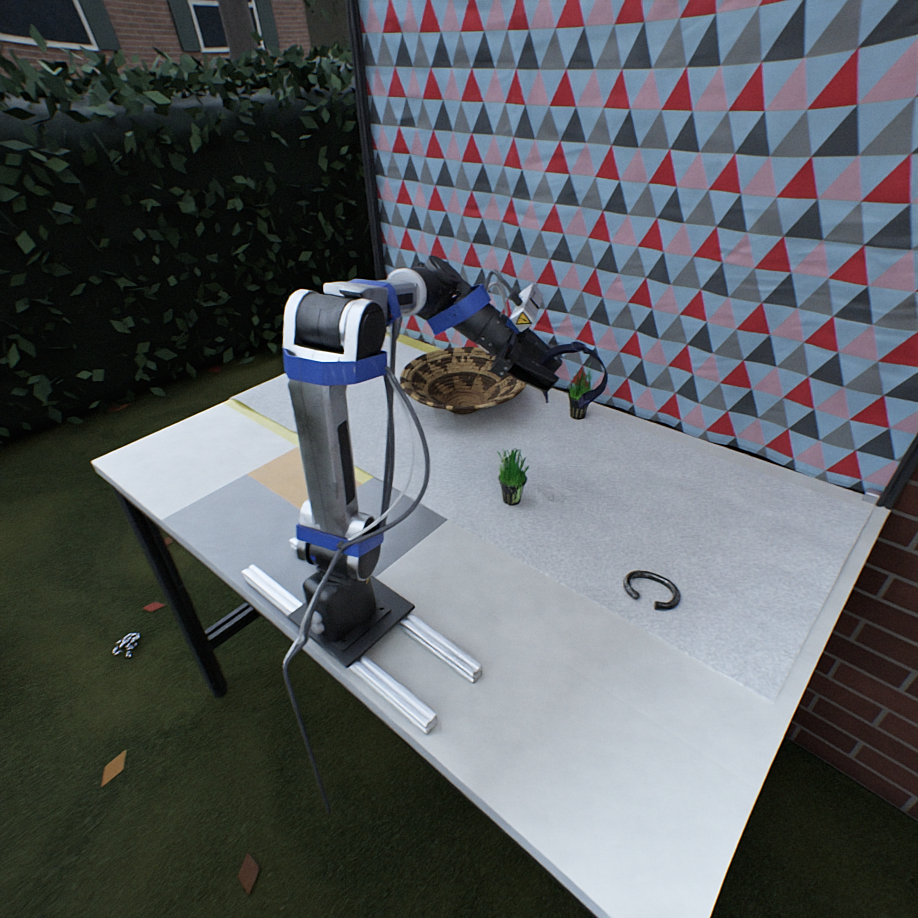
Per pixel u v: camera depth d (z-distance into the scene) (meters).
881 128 0.825
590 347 1.263
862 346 0.934
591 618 0.844
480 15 1.095
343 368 0.606
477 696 0.754
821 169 0.875
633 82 0.976
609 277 1.157
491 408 1.305
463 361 1.362
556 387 1.514
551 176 1.140
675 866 0.604
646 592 0.874
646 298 1.134
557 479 1.093
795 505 1.013
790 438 1.076
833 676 1.356
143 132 2.553
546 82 1.063
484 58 1.127
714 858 0.609
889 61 0.803
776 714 0.725
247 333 3.316
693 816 0.638
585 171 1.099
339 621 0.775
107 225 2.633
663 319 1.124
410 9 1.179
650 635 0.818
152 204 2.677
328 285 0.650
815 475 1.072
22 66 2.319
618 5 0.950
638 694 0.749
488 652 0.804
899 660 1.236
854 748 1.413
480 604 0.870
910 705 1.270
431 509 1.041
